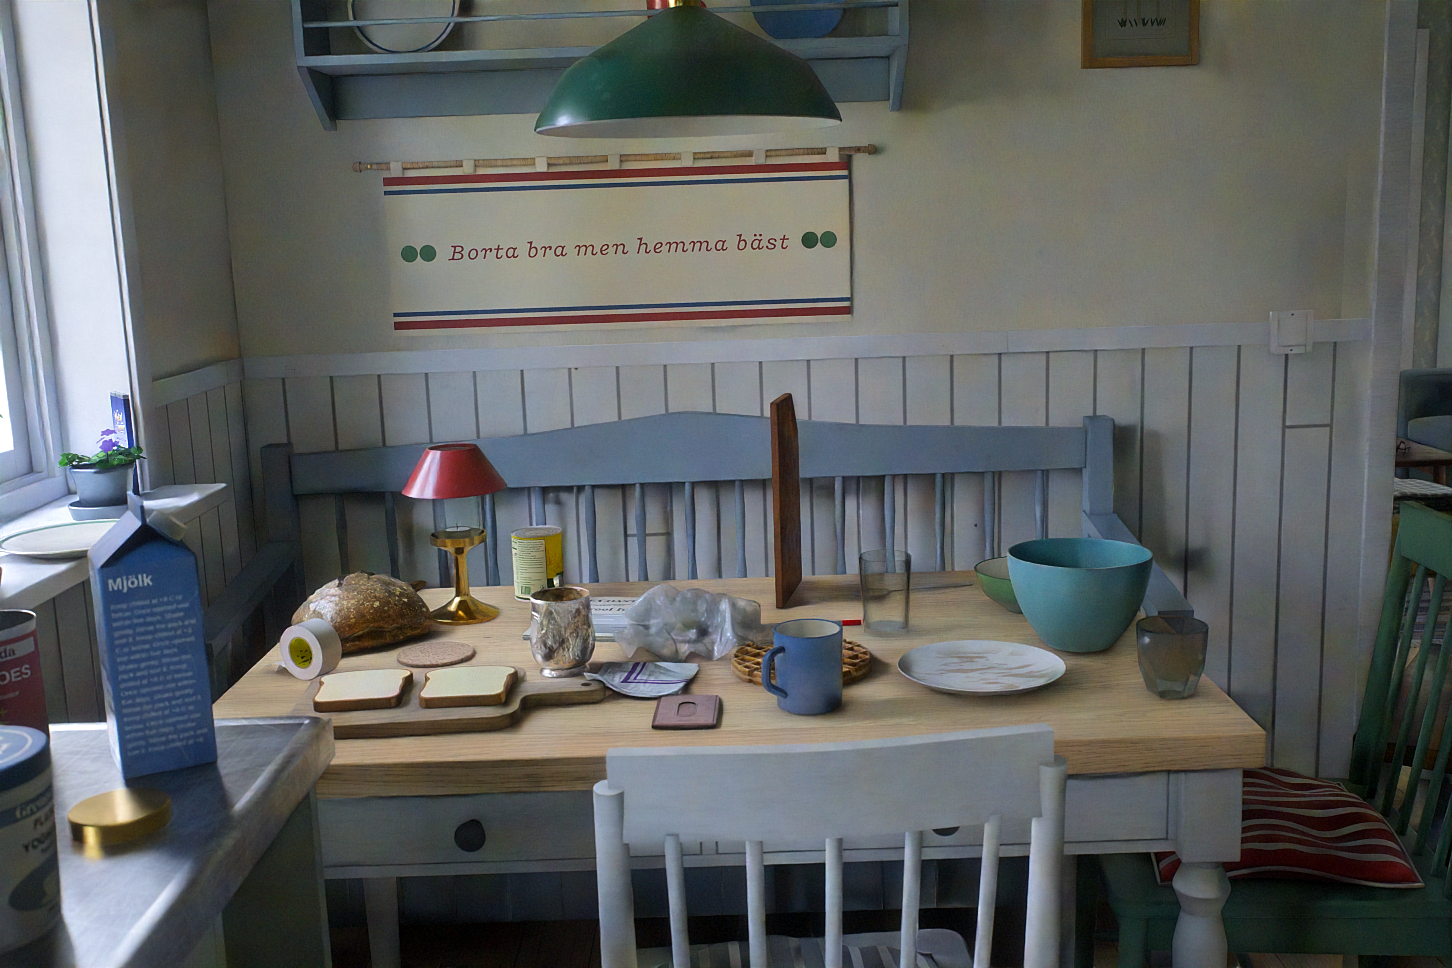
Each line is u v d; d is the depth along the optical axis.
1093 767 1.528
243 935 1.244
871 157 2.774
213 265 2.707
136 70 2.382
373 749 1.563
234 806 1.035
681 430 2.808
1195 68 2.745
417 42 2.687
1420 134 7.160
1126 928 1.794
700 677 1.772
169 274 2.493
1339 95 2.755
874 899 2.479
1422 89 7.121
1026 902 2.481
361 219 2.793
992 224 2.797
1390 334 2.826
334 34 2.730
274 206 2.788
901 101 2.755
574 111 1.636
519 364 2.839
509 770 1.527
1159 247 2.806
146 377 2.351
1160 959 2.488
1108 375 2.852
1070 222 2.797
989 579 1.978
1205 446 2.878
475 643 1.951
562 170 2.770
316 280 2.814
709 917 2.730
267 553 2.770
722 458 2.818
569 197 2.779
